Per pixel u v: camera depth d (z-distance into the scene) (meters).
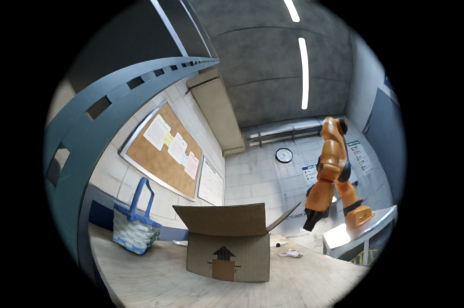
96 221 0.125
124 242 0.124
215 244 0.174
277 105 1.809
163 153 0.592
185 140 0.851
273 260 0.199
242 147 1.804
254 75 1.386
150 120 0.506
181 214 0.182
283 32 0.609
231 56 1.139
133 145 0.389
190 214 0.175
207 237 0.188
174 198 0.621
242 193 1.490
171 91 0.726
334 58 0.551
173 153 0.683
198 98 1.135
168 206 0.552
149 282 0.051
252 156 1.816
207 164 1.197
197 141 1.082
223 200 1.484
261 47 0.949
